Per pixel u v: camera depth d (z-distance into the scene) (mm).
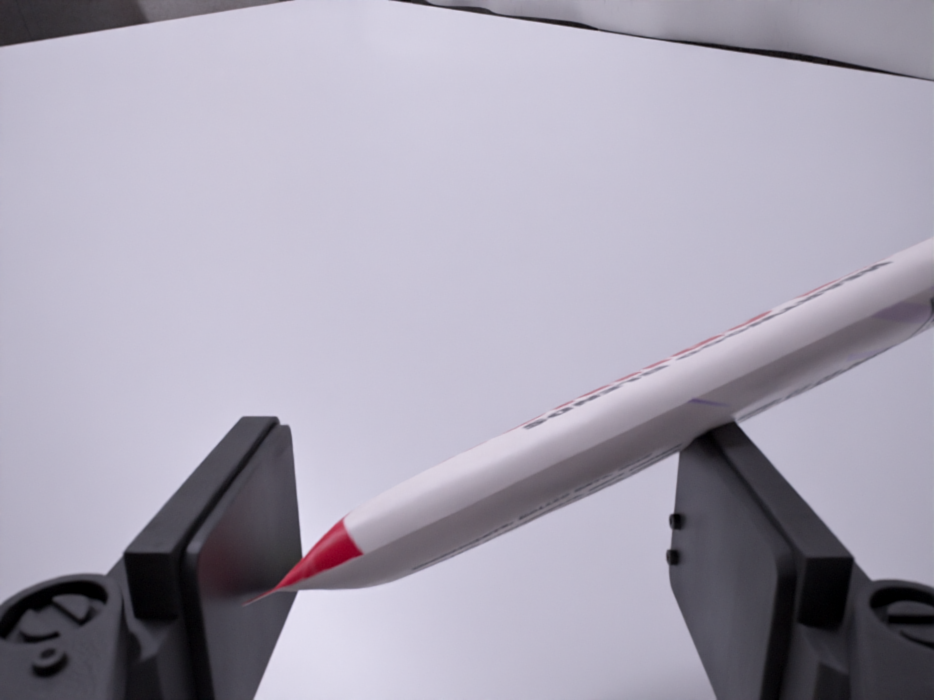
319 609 162
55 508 195
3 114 586
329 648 153
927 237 294
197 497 82
